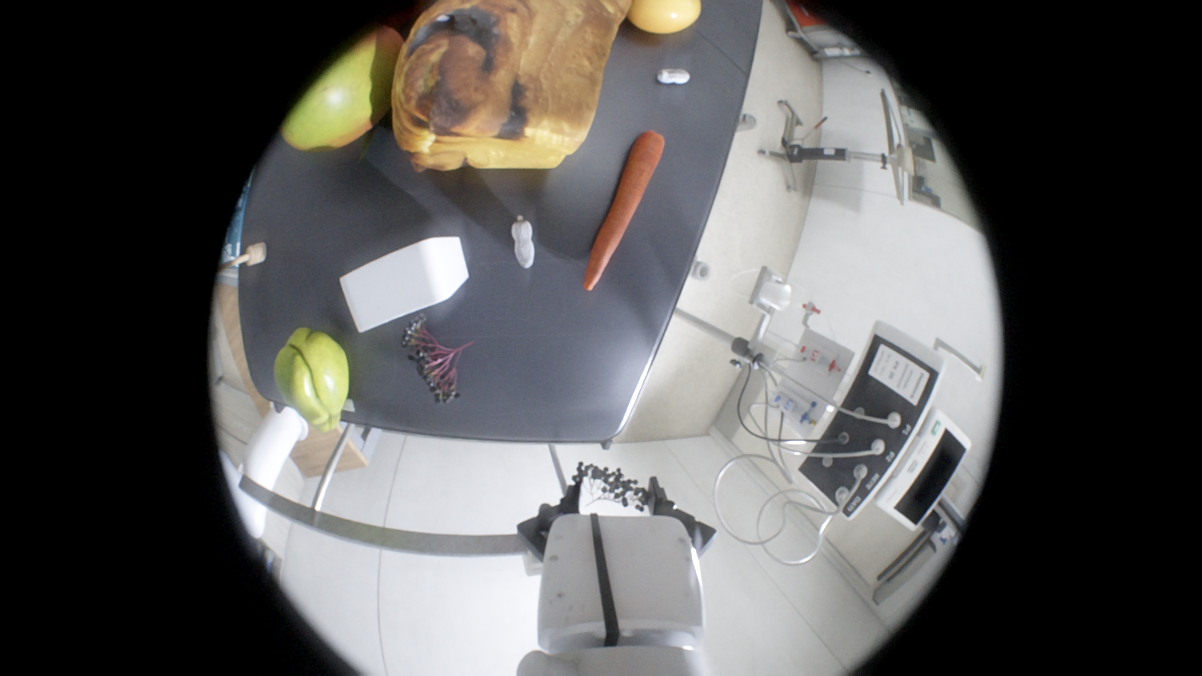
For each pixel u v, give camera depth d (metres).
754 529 1.176
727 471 1.706
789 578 0.812
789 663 0.306
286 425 0.202
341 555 0.353
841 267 1.217
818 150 0.849
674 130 0.193
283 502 0.073
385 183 0.124
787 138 1.035
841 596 0.588
